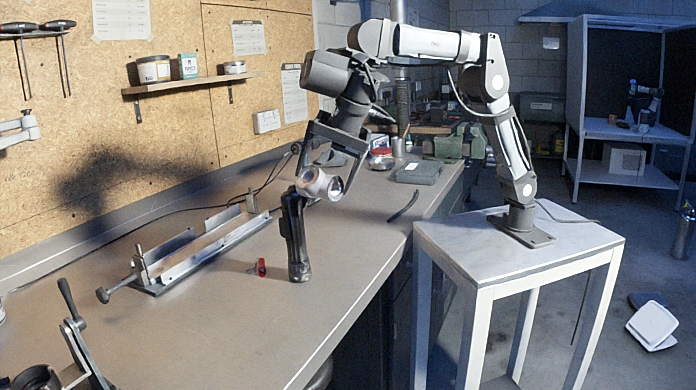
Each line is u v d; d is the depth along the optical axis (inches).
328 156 65.87
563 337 67.97
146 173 46.32
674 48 119.81
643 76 138.07
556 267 28.78
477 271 28.09
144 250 37.14
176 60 48.42
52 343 22.49
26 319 24.90
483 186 158.34
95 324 25.05
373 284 30.49
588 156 174.95
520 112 172.14
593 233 32.15
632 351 60.22
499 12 184.25
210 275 32.16
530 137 197.82
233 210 43.77
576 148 188.01
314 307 27.32
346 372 47.42
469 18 192.21
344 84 23.03
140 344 23.24
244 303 28.06
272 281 30.98
